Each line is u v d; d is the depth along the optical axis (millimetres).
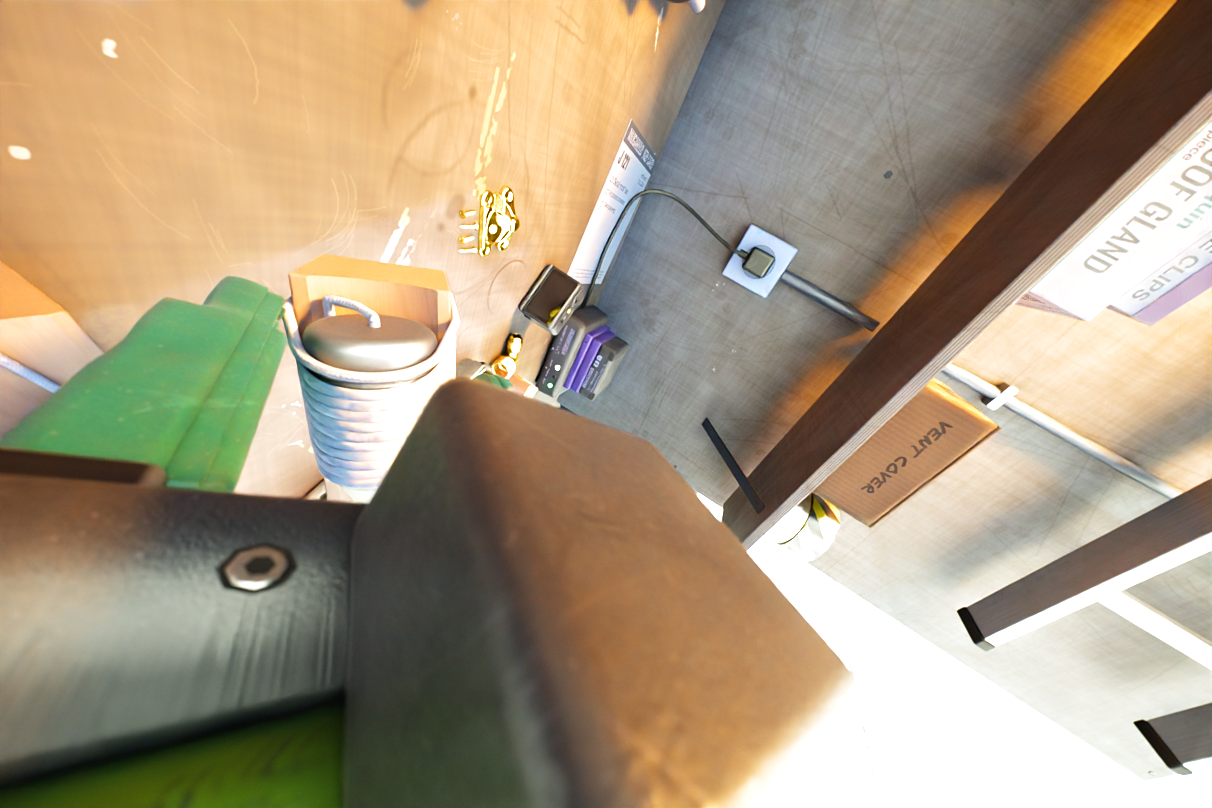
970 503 636
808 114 515
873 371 507
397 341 90
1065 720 728
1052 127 442
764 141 544
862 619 3918
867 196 527
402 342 91
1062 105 433
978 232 463
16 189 115
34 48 105
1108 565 522
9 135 109
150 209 141
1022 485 598
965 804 2561
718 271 634
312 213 191
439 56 203
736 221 596
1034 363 533
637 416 805
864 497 496
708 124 560
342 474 96
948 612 727
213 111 142
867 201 529
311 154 176
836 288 583
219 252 166
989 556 659
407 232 246
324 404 88
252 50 142
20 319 106
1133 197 326
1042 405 549
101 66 116
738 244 608
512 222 312
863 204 532
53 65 109
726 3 501
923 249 528
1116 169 313
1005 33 427
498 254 346
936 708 3078
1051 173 394
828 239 562
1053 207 360
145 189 137
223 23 132
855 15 463
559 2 252
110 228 135
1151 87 331
